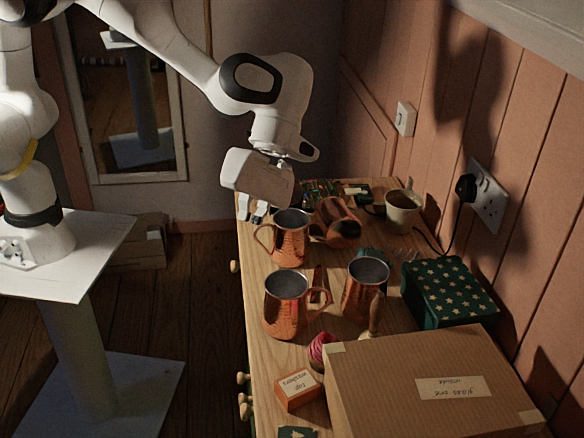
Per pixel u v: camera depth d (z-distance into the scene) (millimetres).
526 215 834
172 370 1755
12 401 1642
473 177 974
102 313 1984
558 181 748
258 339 925
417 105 1270
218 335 1910
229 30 1922
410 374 730
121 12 814
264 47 1979
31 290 1110
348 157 1935
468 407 686
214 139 2179
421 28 1216
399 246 1166
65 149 2093
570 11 579
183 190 2305
